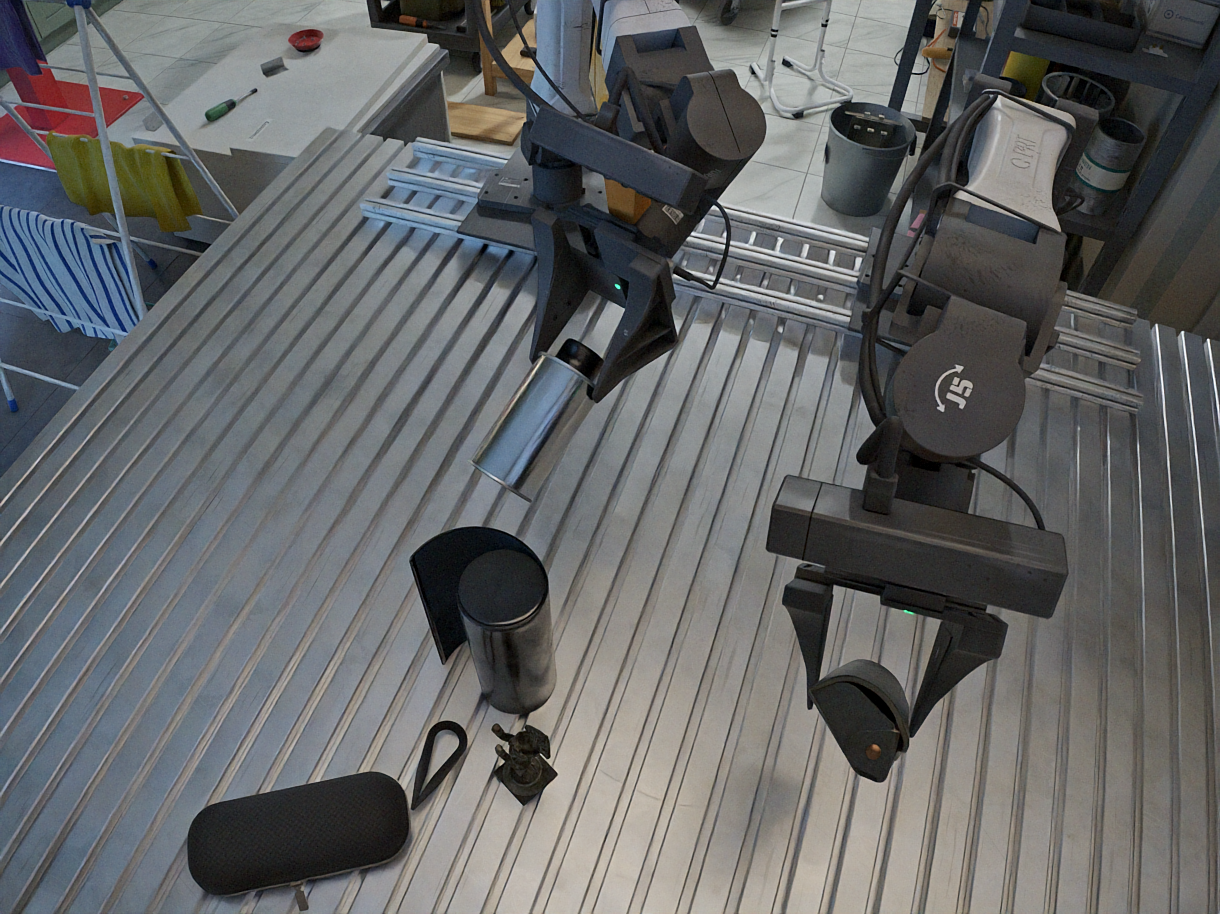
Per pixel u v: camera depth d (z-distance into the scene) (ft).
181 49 10.329
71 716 2.301
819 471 2.853
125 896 2.029
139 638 2.450
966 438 1.188
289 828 1.986
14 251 5.619
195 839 1.973
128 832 2.123
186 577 2.578
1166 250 5.521
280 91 7.487
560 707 2.361
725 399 3.083
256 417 2.950
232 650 2.437
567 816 2.195
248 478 2.797
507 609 1.935
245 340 3.170
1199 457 2.922
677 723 2.339
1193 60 4.894
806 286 3.391
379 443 2.891
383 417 2.958
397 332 3.248
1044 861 2.120
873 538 1.167
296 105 7.187
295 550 2.639
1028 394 3.079
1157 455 2.923
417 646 2.460
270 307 3.276
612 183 1.903
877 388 1.425
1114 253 5.788
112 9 11.105
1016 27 4.861
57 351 7.159
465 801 2.204
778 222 3.524
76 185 6.291
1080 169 5.657
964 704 2.377
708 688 2.442
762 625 2.561
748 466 2.860
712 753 2.291
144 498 2.780
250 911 2.059
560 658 2.447
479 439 2.907
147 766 2.250
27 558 2.618
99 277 5.669
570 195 3.423
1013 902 2.063
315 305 3.284
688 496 2.832
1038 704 2.377
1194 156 4.961
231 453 2.856
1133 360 3.126
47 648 2.420
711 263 3.520
